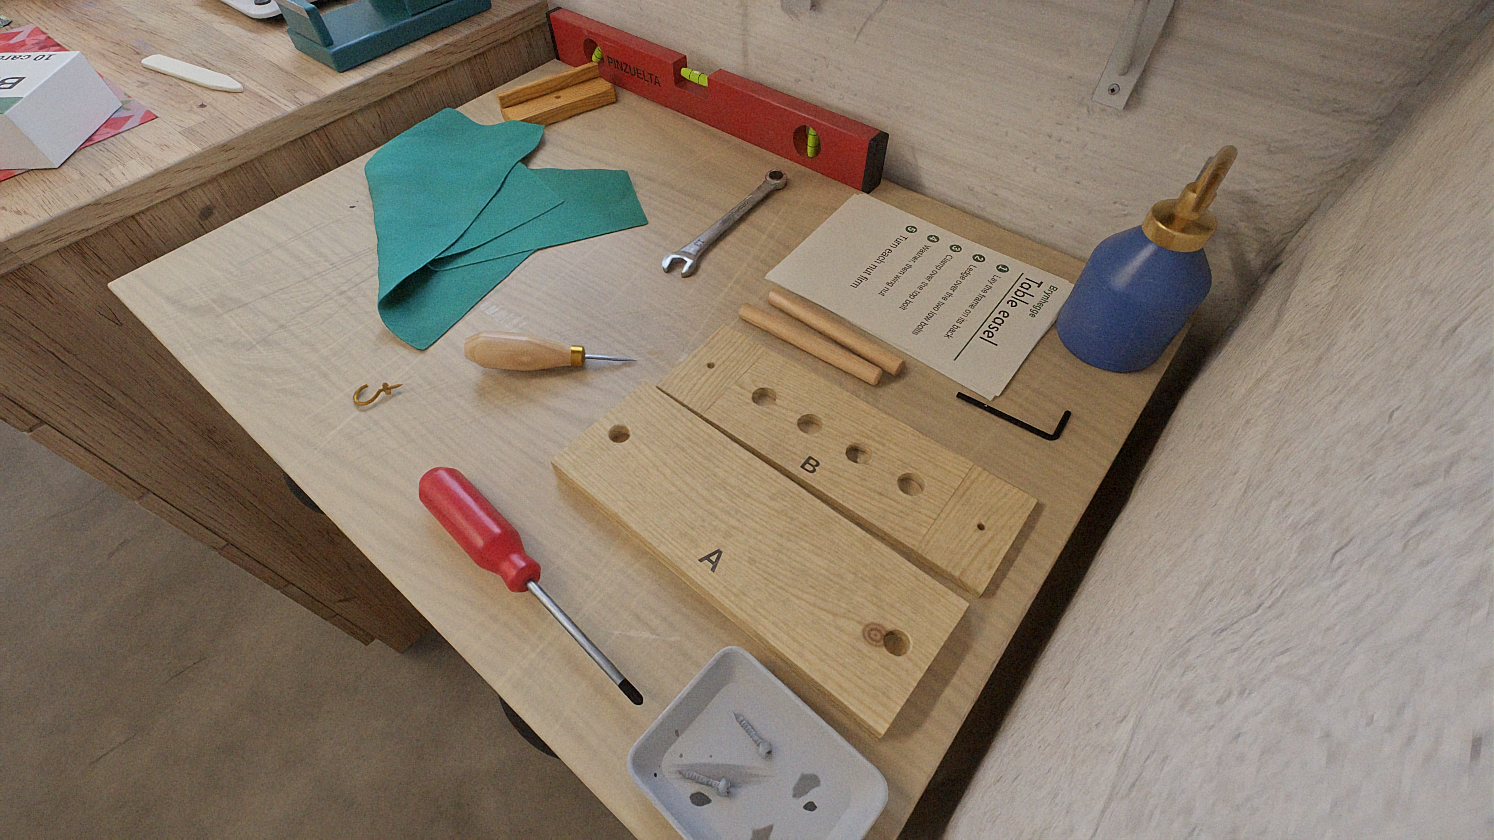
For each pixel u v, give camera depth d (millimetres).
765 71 653
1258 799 122
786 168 639
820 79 618
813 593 366
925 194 625
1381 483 151
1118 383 473
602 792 326
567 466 418
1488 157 219
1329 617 138
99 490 1436
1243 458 267
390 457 446
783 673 358
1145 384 472
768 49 634
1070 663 319
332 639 1233
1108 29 445
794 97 617
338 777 1095
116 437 656
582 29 715
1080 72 476
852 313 516
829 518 393
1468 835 80
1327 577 149
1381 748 101
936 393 471
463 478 411
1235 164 450
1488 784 81
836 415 450
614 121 695
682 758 330
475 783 1086
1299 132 417
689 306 528
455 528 388
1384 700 106
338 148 679
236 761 1112
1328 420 206
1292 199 441
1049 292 526
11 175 564
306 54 685
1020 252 560
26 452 1500
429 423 463
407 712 1154
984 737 420
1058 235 569
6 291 537
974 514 403
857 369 471
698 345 503
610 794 325
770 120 628
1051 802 225
